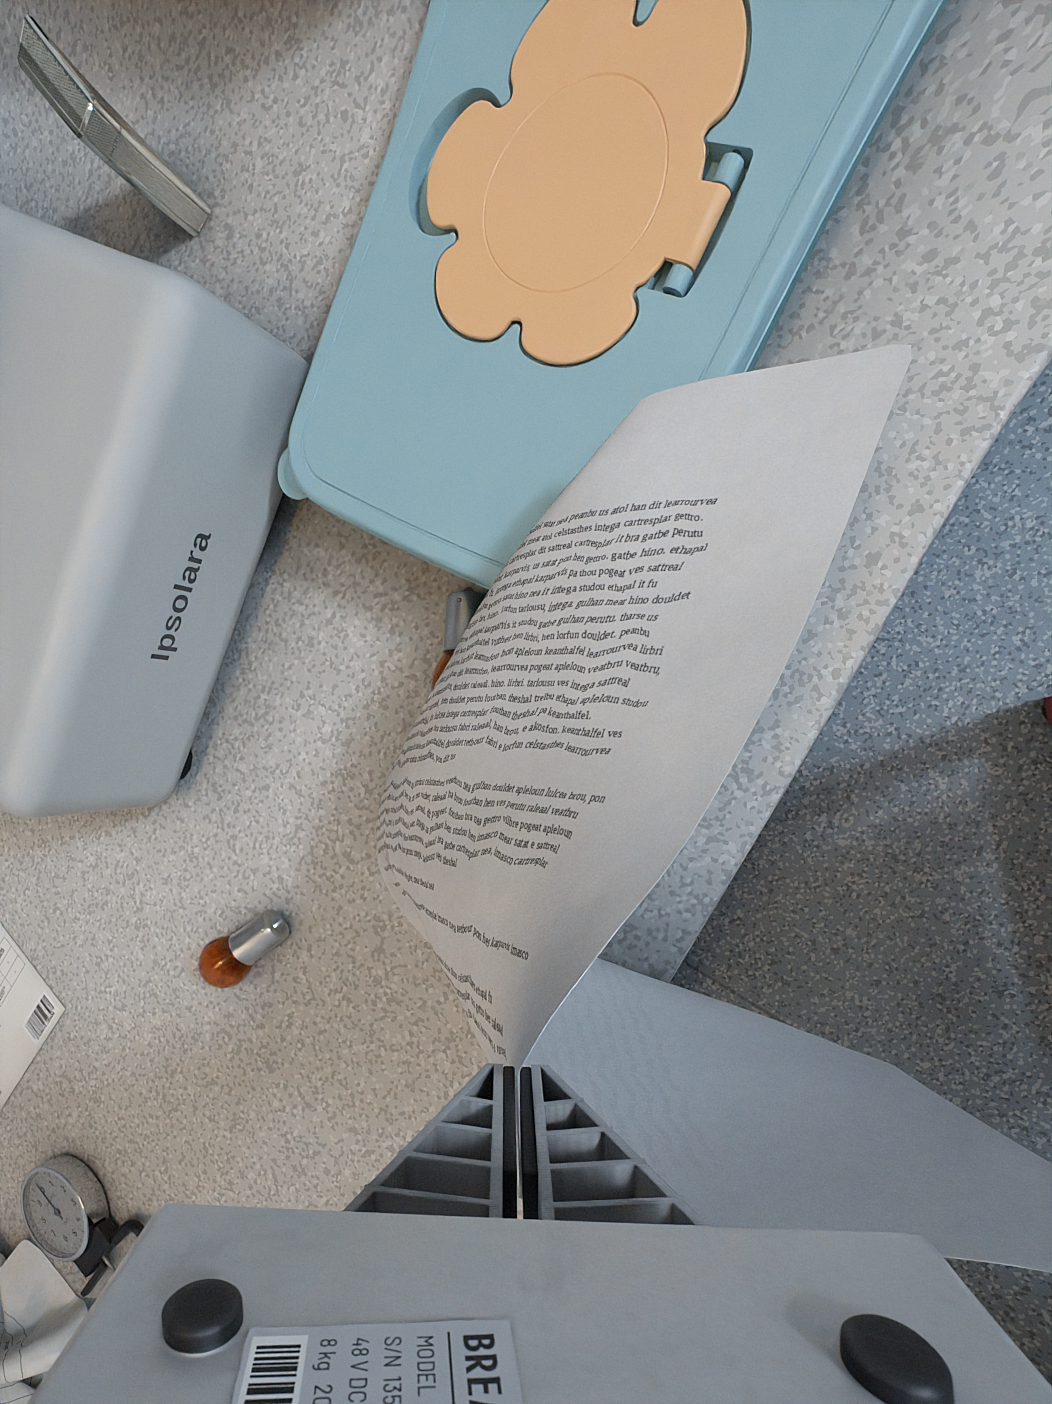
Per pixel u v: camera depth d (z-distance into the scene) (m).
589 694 0.186
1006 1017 1.007
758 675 0.155
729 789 0.276
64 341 0.269
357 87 0.318
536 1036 0.138
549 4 0.244
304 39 0.327
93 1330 0.061
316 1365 0.057
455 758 0.220
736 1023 0.243
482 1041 0.183
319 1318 0.062
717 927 1.154
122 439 0.264
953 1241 0.136
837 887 1.082
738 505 0.176
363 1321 0.062
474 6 0.255
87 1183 0.424
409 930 0.336
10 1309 0.448
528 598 0.215
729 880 0.281
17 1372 0.406
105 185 0.378
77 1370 0.058
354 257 0.279
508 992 0.165
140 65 0.363
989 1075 1.020
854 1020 1.085
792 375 0.180
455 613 0.298
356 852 0.345
